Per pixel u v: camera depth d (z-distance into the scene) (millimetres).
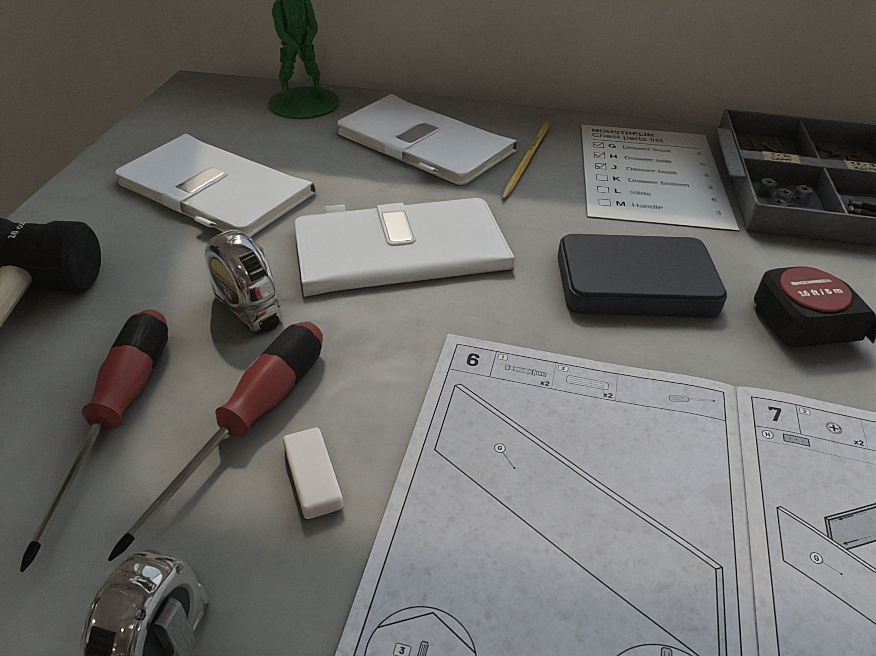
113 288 554
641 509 409
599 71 818
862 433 455
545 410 466
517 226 631
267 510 407
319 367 494
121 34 904
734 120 763
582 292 531
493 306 548
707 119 830
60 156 1061
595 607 365
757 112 754
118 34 905
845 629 355
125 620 293
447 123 749
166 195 629
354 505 411
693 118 833
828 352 517
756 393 477
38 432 445
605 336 525
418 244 583
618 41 791
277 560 384
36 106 1007
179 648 321
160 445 440
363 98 824
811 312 500
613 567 382
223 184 647
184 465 429
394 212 613
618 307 536
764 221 623
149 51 913
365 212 617
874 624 358
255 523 400
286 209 638
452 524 400
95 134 1021
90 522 398
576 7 775
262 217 612
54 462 428
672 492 417
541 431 453
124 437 444
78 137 1030
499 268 575
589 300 532
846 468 433
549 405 470
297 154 720
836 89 777
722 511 408
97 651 290
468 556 386
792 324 504
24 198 1135
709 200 669
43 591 366
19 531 392
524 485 421
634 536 396
